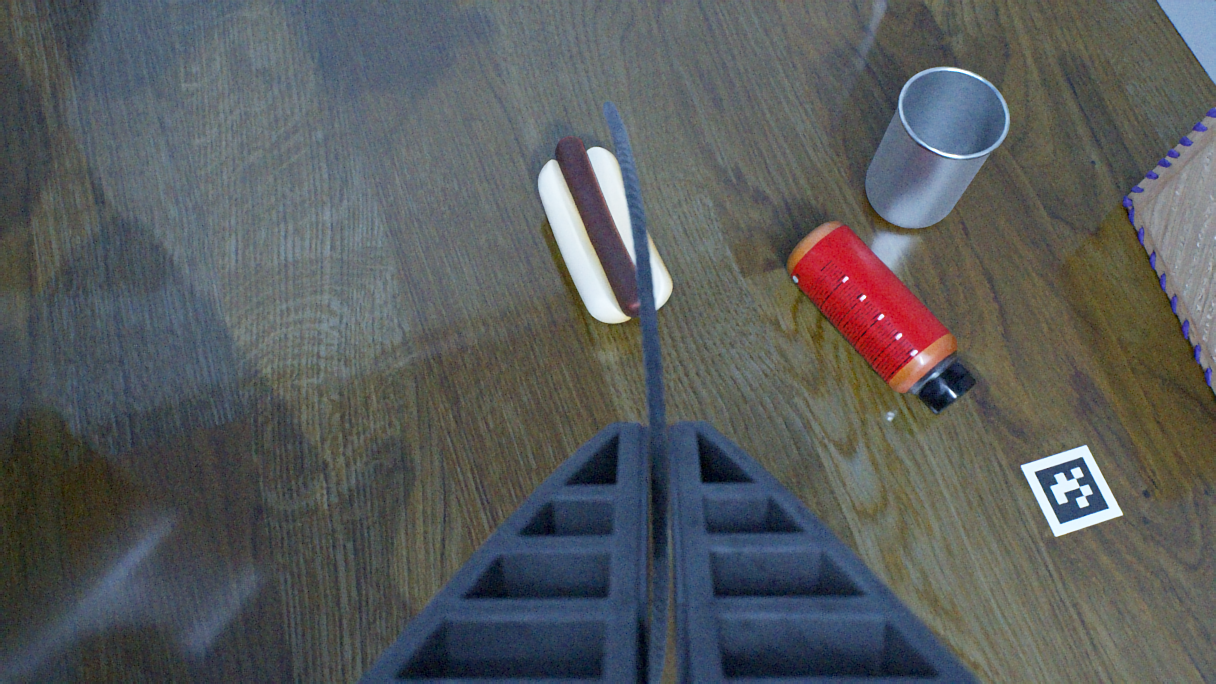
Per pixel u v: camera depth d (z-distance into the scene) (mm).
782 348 693
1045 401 684
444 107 767
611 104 201
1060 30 819
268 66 777
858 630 103
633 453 142
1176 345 704
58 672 591
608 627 101
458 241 719
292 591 615
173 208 722
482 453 655
